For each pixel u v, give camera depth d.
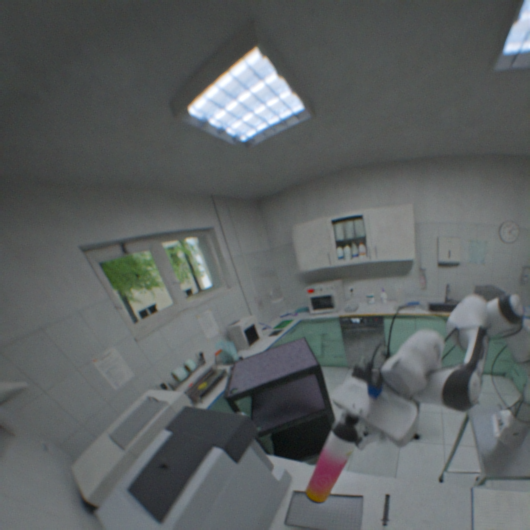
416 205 1.752
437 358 0.427
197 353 1.749
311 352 1.422
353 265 2.508
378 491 0.767
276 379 1.226
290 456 1.824
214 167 0.962
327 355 3.071
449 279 2.283
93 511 0.427
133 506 0.363
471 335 0.435
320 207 2.004
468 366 0.379
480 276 2.109
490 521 0.576
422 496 0.718
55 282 0.558
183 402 0.782
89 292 0.751
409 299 2.638
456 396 0.374
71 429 0.748
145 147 0.512
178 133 0.528
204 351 1.869
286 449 1.893
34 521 0.182
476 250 1.902
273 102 0.517
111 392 1.013
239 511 0.540
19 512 0.166
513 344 0.571
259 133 0.702
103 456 0.521
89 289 0.746
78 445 0.788
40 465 0.365
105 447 0.564
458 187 1.463
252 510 0.599
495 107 0.567
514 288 2.033
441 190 1.545
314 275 2.735
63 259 0.560
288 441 1.966
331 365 3.263
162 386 1.398
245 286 2.266
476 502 0.642
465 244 1.902
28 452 0.357
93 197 0.576
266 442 2.256
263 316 2.717
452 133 0.894
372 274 2.539
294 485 0.837
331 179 1.716
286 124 0.685
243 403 1.864
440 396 0.412
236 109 0.512
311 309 2.663
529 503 0.575
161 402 0.720
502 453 0.757
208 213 1.448
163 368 1.441
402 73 0.433
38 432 0.569
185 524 0.358
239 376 1.356
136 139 0.443
